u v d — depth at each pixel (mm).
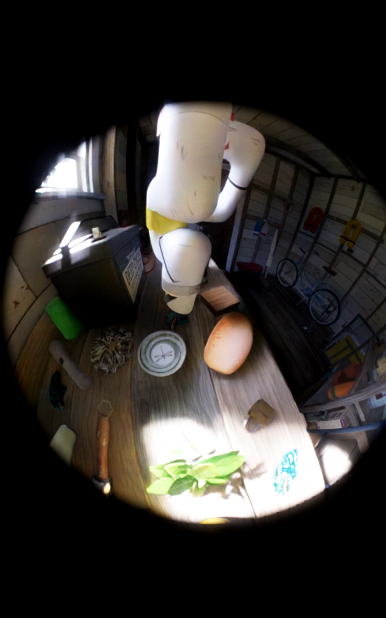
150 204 115
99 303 185
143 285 369
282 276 2691
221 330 212
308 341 1340
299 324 1567
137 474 53
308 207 1391
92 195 240
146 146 462
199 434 124
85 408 100
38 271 121
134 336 235
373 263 630
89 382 130
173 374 192
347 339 842
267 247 2131
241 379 198
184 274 169
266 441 113
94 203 305
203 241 151
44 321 123
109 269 153
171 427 126
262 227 1658
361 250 766
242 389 184
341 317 1330
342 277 1226
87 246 108
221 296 328
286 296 2090
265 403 153
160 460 82
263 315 1612
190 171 66
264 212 1546
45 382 81
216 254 2203
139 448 89
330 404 300
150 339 218
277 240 1950
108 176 274
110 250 133
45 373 94
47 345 123
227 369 179
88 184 201
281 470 65
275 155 707
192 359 218
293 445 98
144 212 1169
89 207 282
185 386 180
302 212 1524
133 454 78
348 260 1042
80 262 115
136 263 290
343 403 235
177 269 162
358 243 776
